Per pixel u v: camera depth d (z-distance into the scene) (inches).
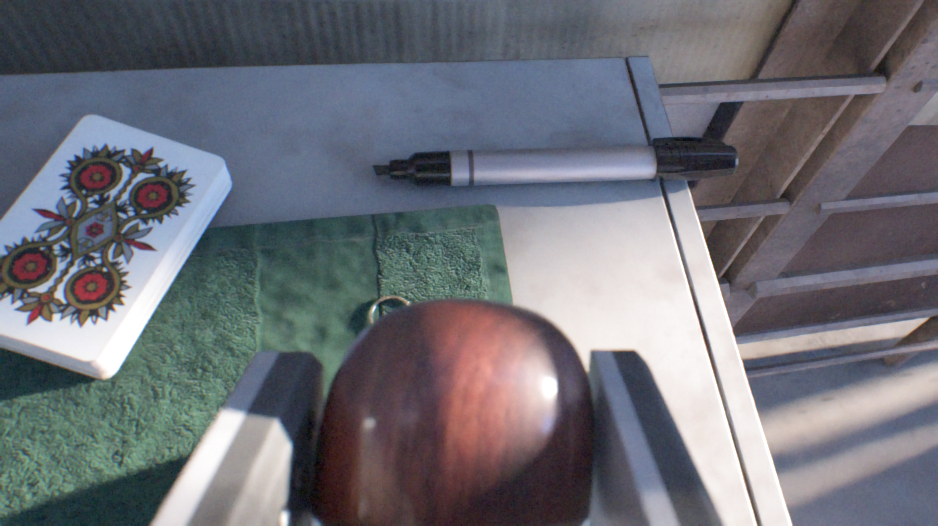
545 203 14.41
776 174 27.76
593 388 4.84
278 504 3.61
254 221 13.06
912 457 53.21
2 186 12.43
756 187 29.25
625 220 14.60
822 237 40.28
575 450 4.24
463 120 14.92
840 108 23.85
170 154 12.43
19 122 13.01
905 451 53.32
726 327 13.96
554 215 14.33
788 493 50.15
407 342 4.11
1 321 10.70
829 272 34.50
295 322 12.22
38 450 10.61
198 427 11.19
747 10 22.92
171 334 11.73
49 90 13.41
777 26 23.87
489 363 4.06
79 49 18.71
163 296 11.97
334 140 14.12
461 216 13.73
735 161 15.08
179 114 13.72
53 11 17.63
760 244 30.65
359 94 14.71
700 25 23.01
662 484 3.61
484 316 4.26
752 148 28.33
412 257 13.16
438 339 4.10
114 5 17.88
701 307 14.05
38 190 11.69
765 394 53.12
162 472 10.81
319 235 13.01
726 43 24.00
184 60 19.77
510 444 3.95
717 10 22.62
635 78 16.37
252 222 13.04
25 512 10.25
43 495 10.37
